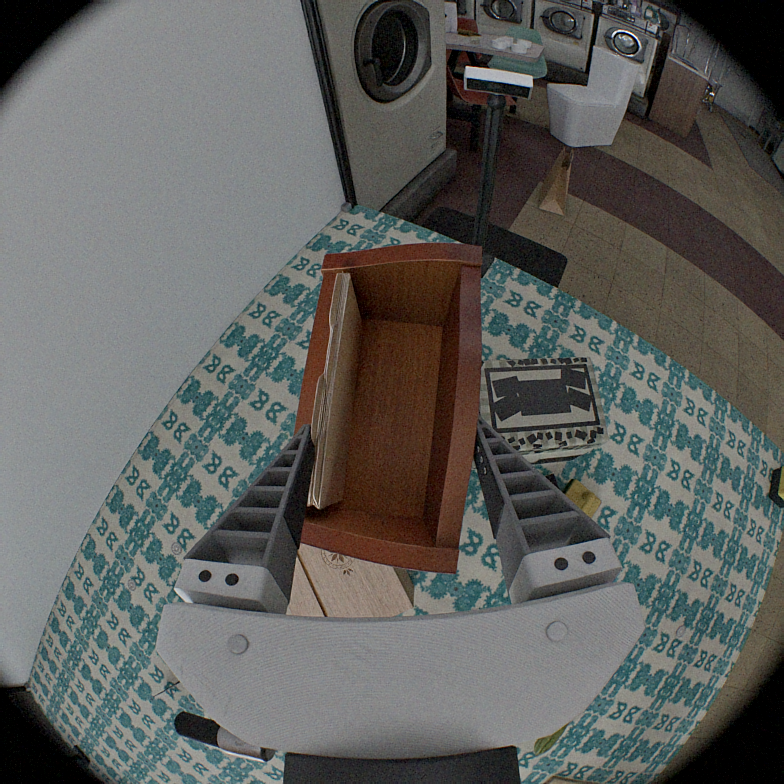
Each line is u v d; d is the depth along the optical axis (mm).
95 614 458
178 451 583
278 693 58
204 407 612
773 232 1641
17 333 289
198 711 384
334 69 809
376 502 241
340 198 752
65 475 446
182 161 392
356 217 767
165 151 358
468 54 1736
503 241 1636
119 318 444
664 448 495
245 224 572
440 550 147
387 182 1442
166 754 329
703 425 496
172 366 593
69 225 296
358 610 330
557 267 1548
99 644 430
